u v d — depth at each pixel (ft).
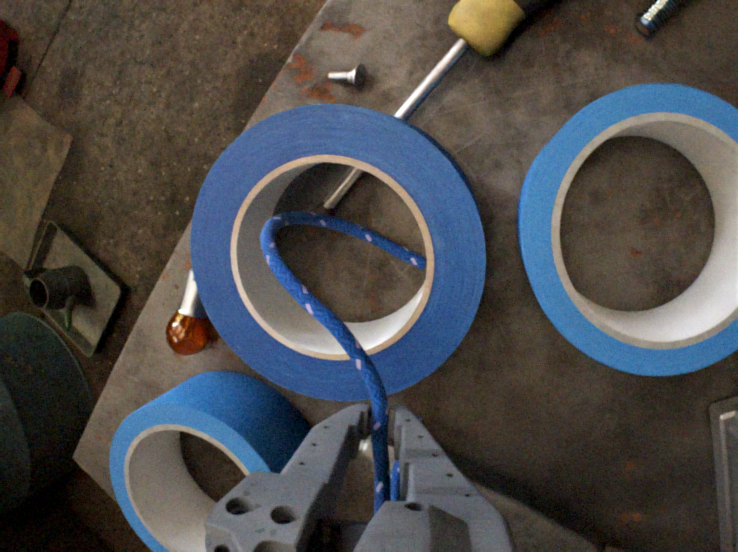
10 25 4.512
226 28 3.877
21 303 4.921
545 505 0.722
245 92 3.912
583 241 0.691
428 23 0.702
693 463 0.686
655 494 0.708
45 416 4.178
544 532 0.690
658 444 0.698
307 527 0.317
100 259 4.519
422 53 0.711
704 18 0.595
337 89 0.750
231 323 0.695
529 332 0.729
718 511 0.675
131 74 4.167
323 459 0.450
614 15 0.631
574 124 0.529
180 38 3.995
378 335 0.697
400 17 0.710
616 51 0.639
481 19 0.609
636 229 0.669
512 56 0.679
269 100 0.780
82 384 4.717
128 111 4.223
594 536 0.703
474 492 0.402
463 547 0.319
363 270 0.780
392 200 0.754
